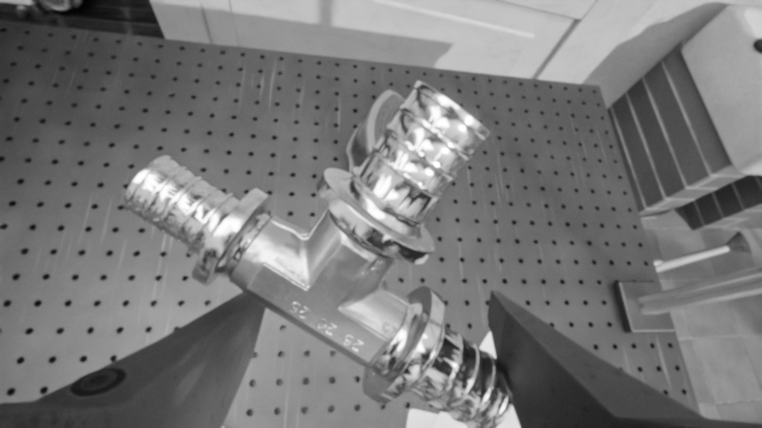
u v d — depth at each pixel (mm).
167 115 473
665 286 1396
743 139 952
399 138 89
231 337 101
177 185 97
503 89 588
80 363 360
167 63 501
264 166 469
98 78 476
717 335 1356
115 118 459
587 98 612
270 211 449
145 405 71
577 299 475
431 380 105
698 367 1297
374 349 102
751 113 936
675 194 1166
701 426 55
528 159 545
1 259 381
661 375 456
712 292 389
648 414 69
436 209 488
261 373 383
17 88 452
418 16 808
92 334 371
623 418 66
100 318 377
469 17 806
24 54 471
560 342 92
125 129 456
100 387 71
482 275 465
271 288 97
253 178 461
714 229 1513
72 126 446
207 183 103
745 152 948
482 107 567
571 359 85
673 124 1170
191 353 84
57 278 384
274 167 471
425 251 94
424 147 87
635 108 1308
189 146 462
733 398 1276
